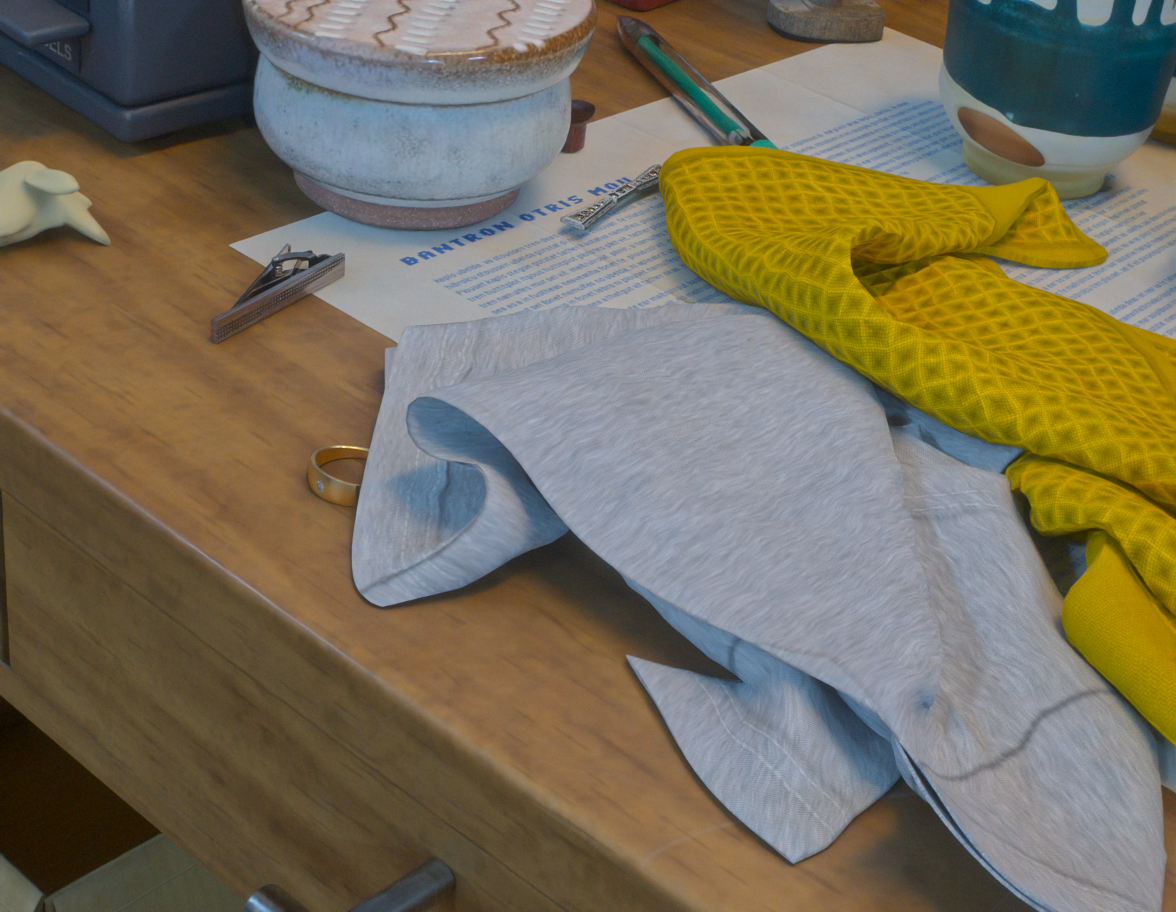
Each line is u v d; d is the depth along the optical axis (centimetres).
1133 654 41.4
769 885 37.4
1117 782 39.9
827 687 41.5
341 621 42.7
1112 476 46.2
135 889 91.8
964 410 47.5
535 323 51.7
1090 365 50.1
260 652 43.8
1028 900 36.0
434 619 43.1
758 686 41.4
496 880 46.1
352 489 46.0
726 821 38.7
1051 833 38.8
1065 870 37.6
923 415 50.4
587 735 40.4
